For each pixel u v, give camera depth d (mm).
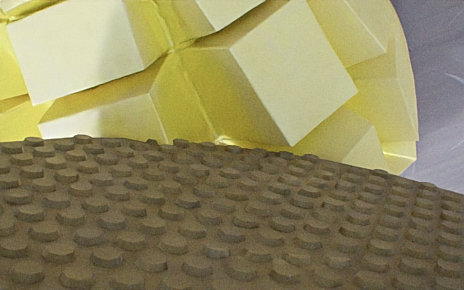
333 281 59
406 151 138
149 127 97
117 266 57
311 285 59
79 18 95
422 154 181
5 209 65
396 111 123
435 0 136
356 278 61
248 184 83
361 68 120
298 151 112
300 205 80
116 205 71
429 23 141
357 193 89
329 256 64
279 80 100
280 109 100
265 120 101
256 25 98
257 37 98
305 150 112
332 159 109
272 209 77
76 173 77
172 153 94
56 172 77
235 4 97
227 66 99
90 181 77
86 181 77
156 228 65
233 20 96
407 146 138
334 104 104
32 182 72
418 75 154
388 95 120
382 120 126
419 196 91
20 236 60
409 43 145
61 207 68
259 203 77
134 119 97
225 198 77
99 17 94
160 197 74
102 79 96
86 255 58
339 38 113
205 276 58
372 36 110
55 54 98
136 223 67
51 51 98
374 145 113
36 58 99
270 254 65
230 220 72
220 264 61
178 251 61
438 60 151
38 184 72
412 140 129
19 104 111
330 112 104
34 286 51
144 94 95
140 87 98
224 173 87
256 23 99
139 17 98
